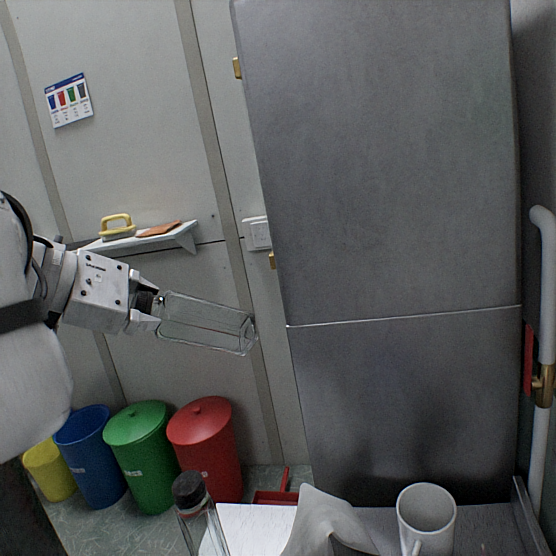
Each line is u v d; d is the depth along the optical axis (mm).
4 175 1708
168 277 1695
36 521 1251
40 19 1442
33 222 1754
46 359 229
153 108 1468
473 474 622
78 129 1560
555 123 450
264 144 525
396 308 560
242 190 1497
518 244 498
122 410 1850
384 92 474
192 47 1364
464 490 636
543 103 475
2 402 208
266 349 1707
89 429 2001
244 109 1399
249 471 1907
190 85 1412
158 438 1712
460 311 542
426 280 537
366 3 447
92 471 1796
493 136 463
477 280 523
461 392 580
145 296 511
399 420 619
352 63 471
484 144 468
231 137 1441
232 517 685
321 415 648
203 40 1353
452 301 539
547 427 506
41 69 1509
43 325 247
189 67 1389
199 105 1425
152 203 1596
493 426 587
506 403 570
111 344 1883
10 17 1461
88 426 1996
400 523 509
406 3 437
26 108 1574
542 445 513
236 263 1599
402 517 545
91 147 1574
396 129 485
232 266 1607
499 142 464
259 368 1743
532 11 467
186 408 1736
